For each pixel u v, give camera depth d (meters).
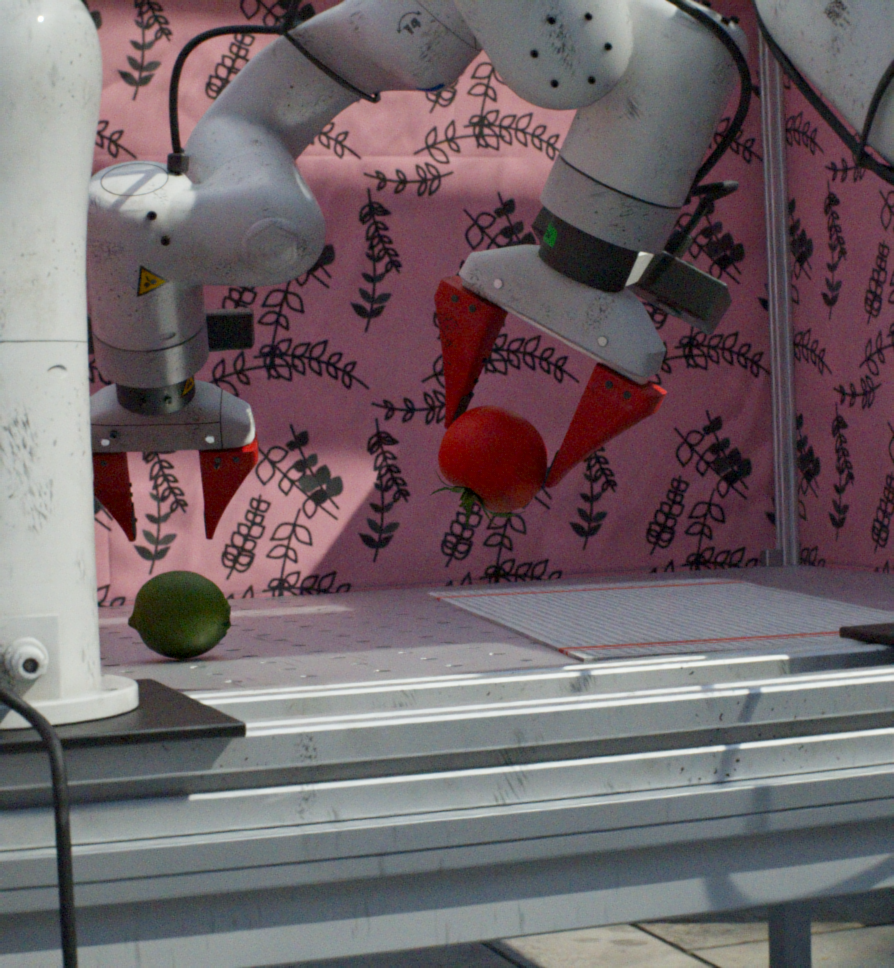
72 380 0.897
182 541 2.099
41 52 0.868
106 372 1.412
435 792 0.907
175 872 0.856
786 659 1.088
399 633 1.708
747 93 1.158
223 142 1.395
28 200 0.874
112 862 0.847
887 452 2.132
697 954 3.570
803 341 2.282
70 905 0.785
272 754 0.883
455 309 1.250
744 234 2.302
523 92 1.103
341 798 0.893
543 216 1.301
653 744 0.949
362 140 2.155
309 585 2.143
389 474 2.170
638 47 1.151
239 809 0.878
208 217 1.342
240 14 2.110
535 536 2.224
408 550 2.178
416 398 2.178
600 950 3.622
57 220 0.887
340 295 2.150
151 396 1.423
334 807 0.892
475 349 1.251
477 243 2.198
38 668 0.844
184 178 1.366
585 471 2.242
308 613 1.923
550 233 1.210
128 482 1.494
